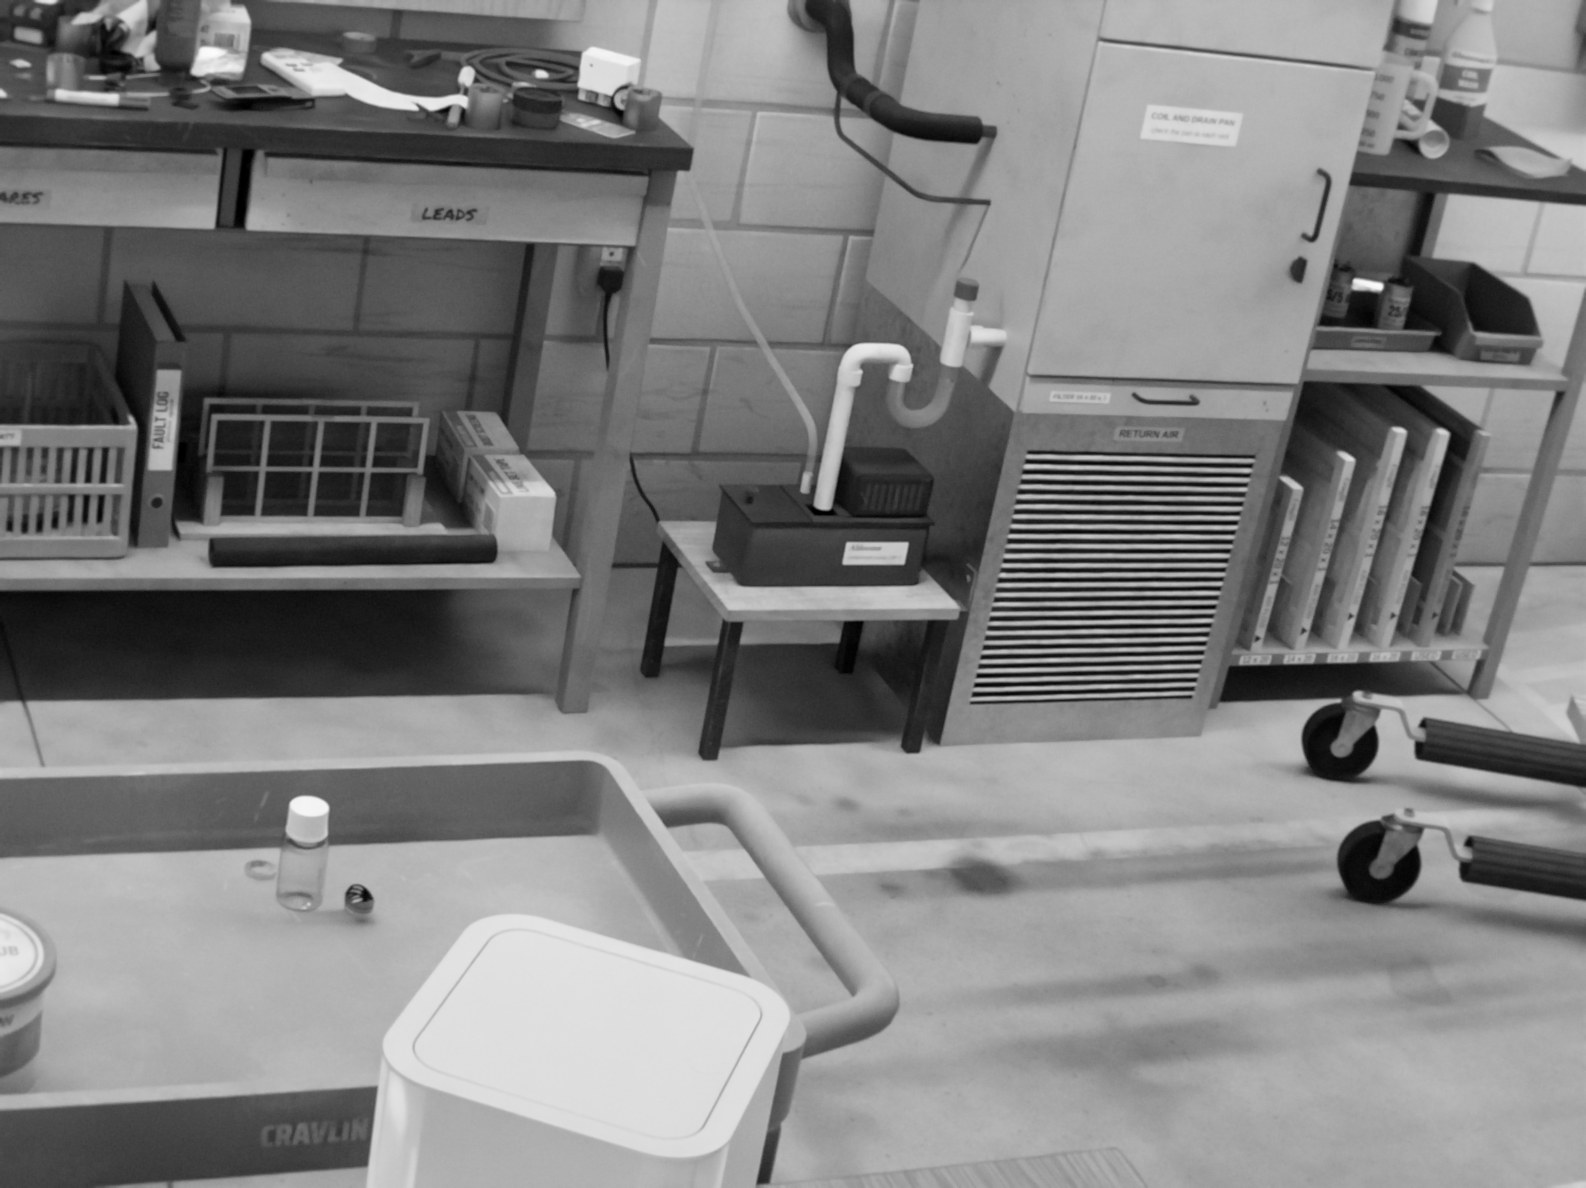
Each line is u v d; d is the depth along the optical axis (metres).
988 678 4.430
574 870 2.128
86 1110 1.651
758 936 3.604
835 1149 3.192
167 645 4.056
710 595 3.979
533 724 4.038
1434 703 4.677
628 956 1.545
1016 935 3.721
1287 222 4.002
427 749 3.910
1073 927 3.767
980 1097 3.344
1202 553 4.387
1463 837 4.223
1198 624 4.398
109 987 1.865
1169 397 4.065
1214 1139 3.340
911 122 3.978
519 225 3.729
